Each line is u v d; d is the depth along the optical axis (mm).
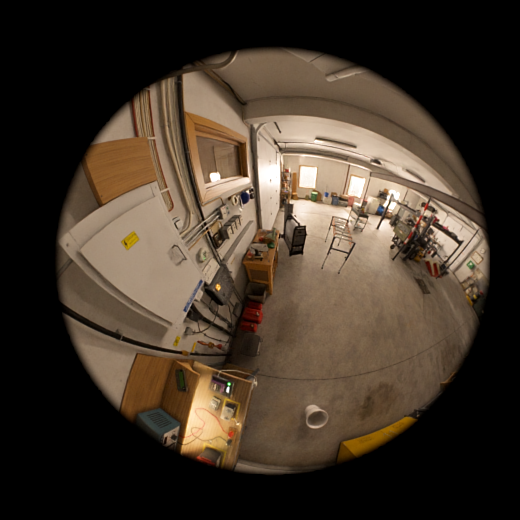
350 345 1299
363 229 4106
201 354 686
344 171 5113
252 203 1818
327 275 2384
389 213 5782
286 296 2063
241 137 880
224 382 503
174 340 498
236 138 822
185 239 595
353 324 1550
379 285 2061
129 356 170
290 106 575
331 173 5460
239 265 1434
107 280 140
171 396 231
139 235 258
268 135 1847
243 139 936
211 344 828
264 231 1936
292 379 1050
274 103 560
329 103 443
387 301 1732
